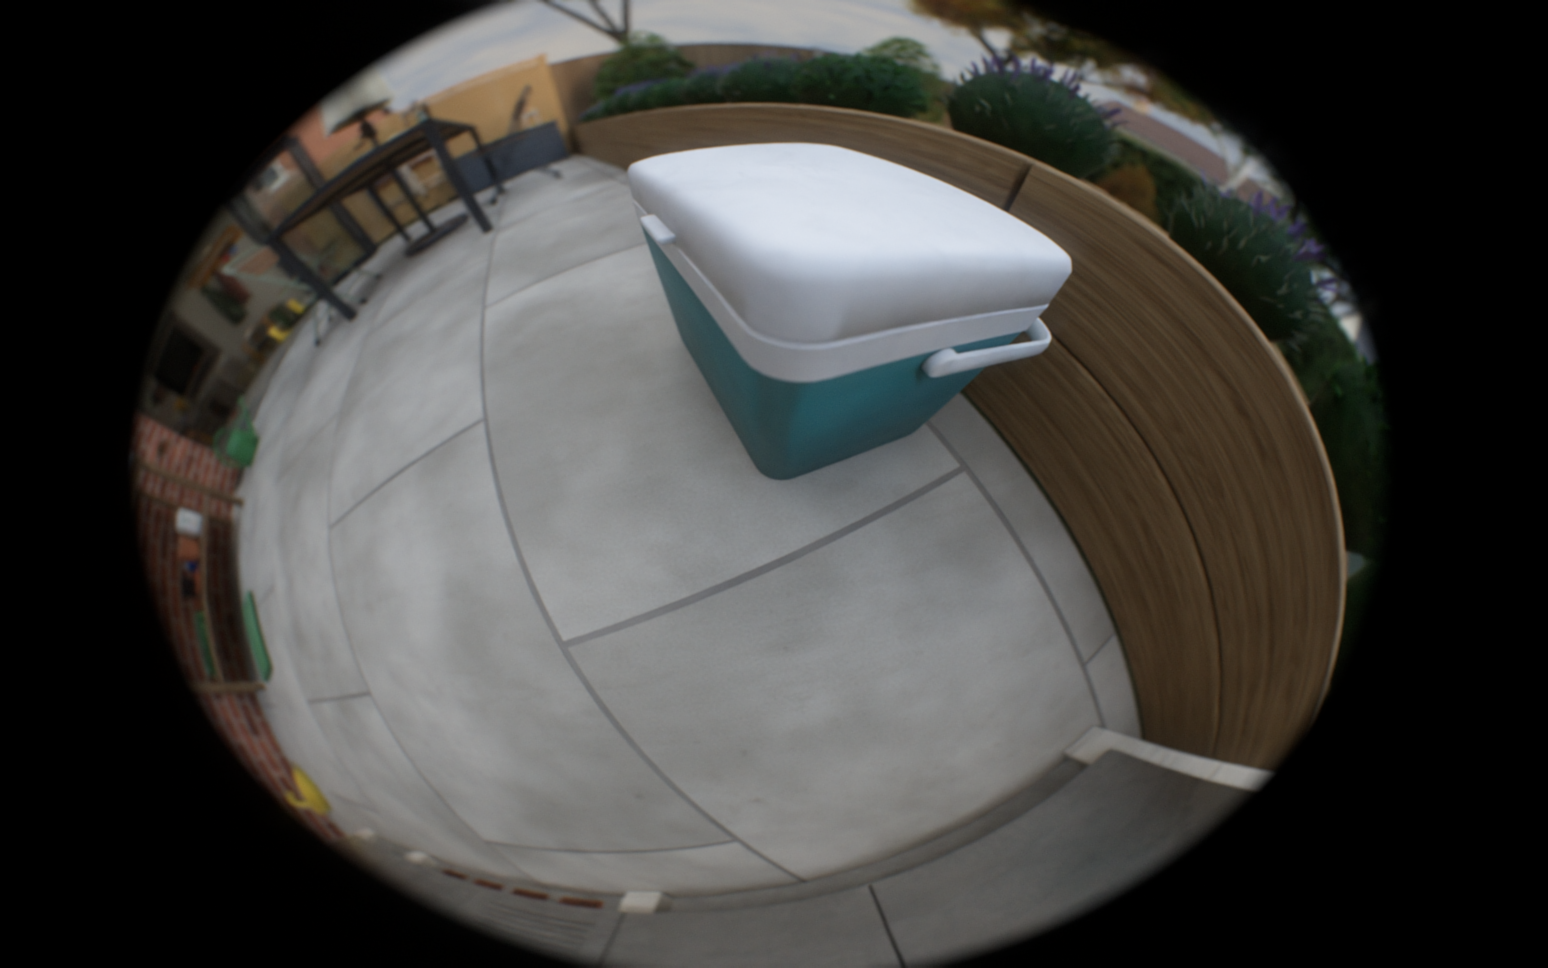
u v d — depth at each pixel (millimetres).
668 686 328
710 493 420
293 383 615
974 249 118
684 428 455
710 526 405
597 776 261
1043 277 139
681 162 183
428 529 393
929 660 337
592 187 965
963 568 381
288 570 318
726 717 313
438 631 331
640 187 193
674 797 254
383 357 567
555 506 412
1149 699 224
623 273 607
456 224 945
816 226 117
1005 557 384
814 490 422
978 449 444
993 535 396
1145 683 243
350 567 352
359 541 375
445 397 491
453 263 755
